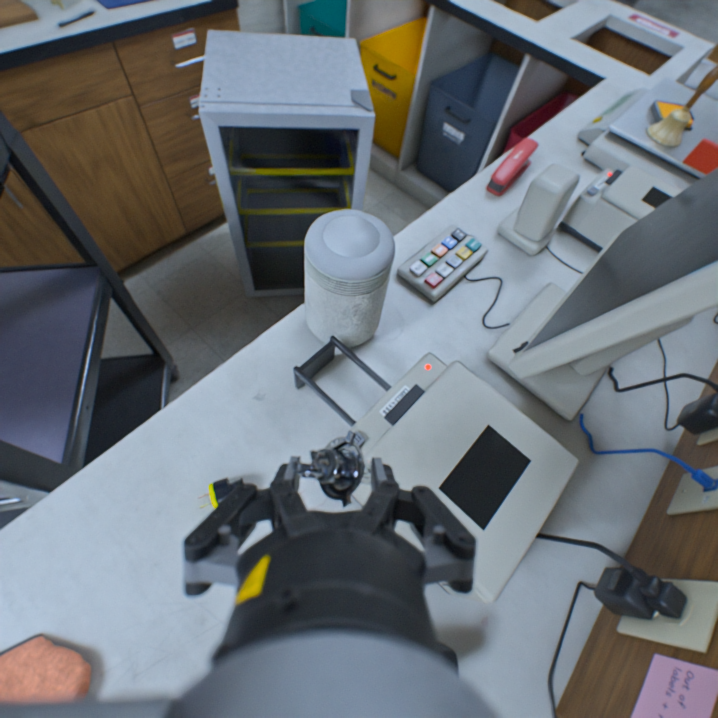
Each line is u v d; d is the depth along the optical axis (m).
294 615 0.108
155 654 0.434
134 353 1.584
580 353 0.431
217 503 0.487
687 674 0.350
